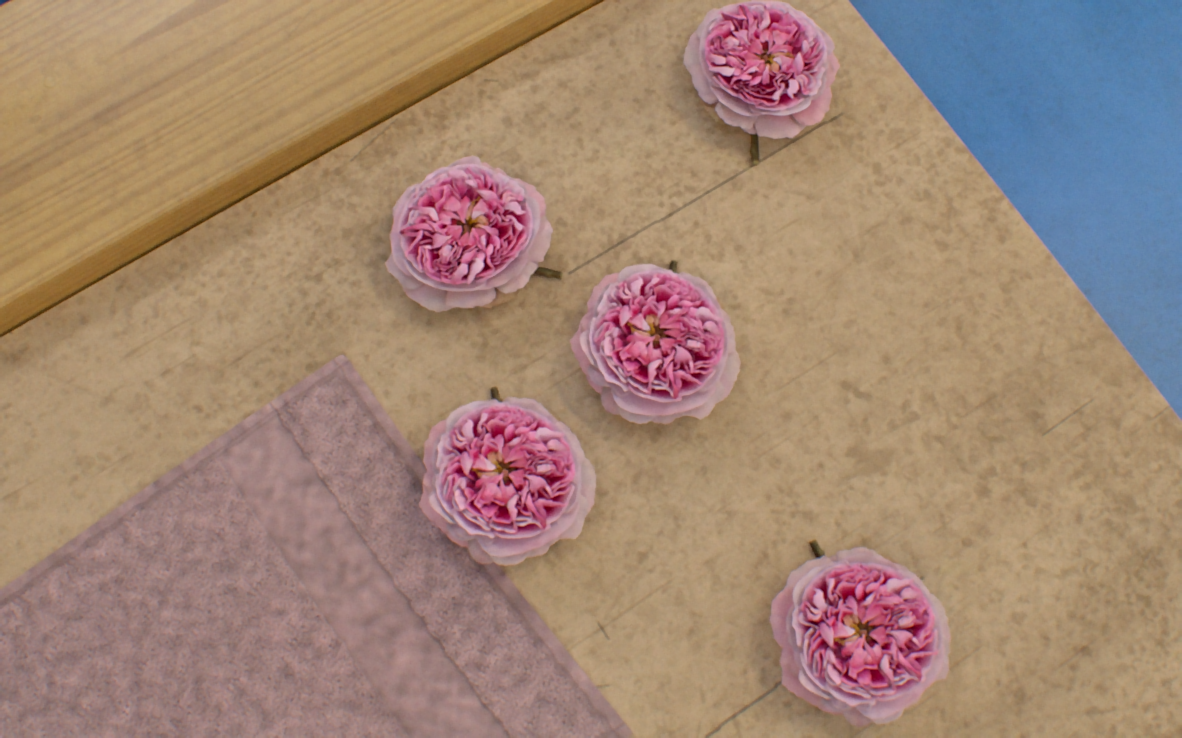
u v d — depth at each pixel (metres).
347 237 0.895
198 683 0.784
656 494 0.836
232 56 0.909
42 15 0.919
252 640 0.794
